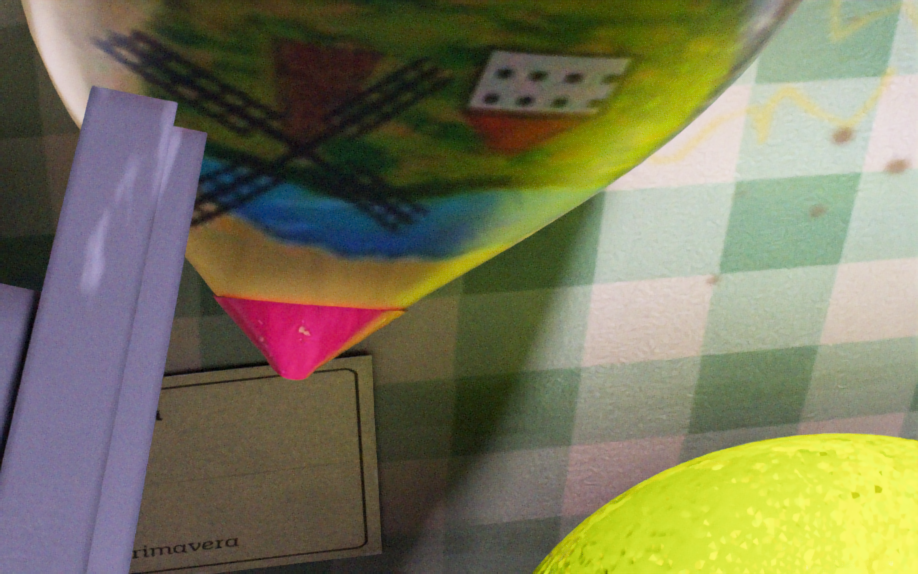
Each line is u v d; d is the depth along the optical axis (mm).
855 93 387
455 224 308
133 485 109
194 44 275
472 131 292
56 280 115
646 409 444
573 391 436
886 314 433
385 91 283
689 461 435
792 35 374
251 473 440
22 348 122
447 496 456
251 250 306
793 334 434
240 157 292
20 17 347
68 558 104
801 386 446
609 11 276
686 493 414
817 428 458
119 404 112
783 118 389
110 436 109
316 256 308
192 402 421
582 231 403
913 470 408
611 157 305
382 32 274
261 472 440
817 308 429
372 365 422
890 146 398
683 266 414
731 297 423
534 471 454
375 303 316
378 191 299
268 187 297
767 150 394
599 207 399
